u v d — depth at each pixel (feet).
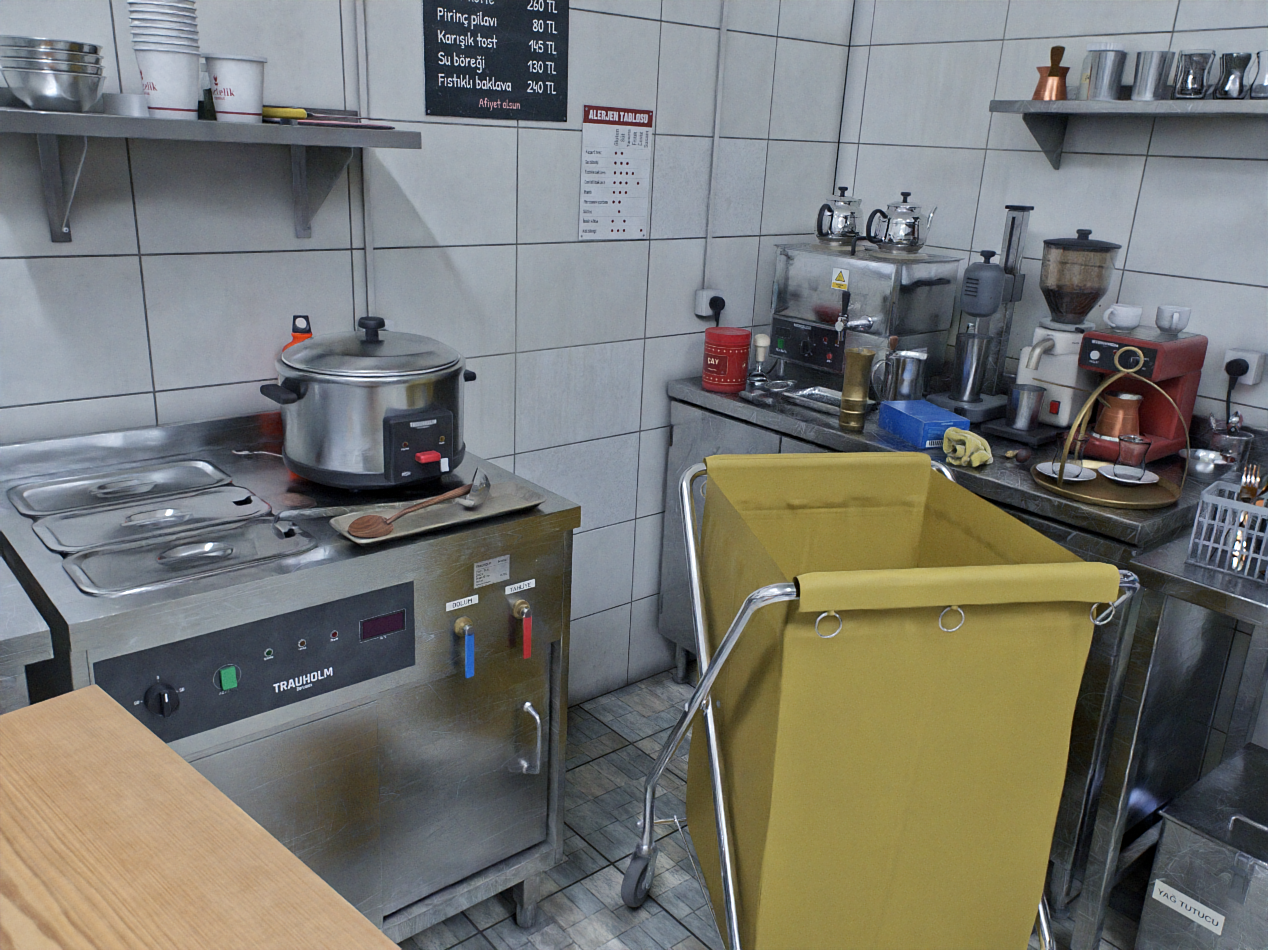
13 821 2.714
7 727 3.111
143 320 6.271
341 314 7.055
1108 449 7.183
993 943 5.657
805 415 8.153
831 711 4.965
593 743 8.954
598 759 8.733
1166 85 7.182
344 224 6.901
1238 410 7.524
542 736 6.267
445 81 7.079
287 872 2.570
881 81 9.308
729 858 5.516
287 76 6.426
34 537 5.164
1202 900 6.401
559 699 6.363
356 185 6.884
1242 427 7.411
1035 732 5.251
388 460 5.759
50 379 6.041
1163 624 5.968
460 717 6.002
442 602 5.592
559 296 8.174
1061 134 8.102
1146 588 5.969
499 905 7.066
